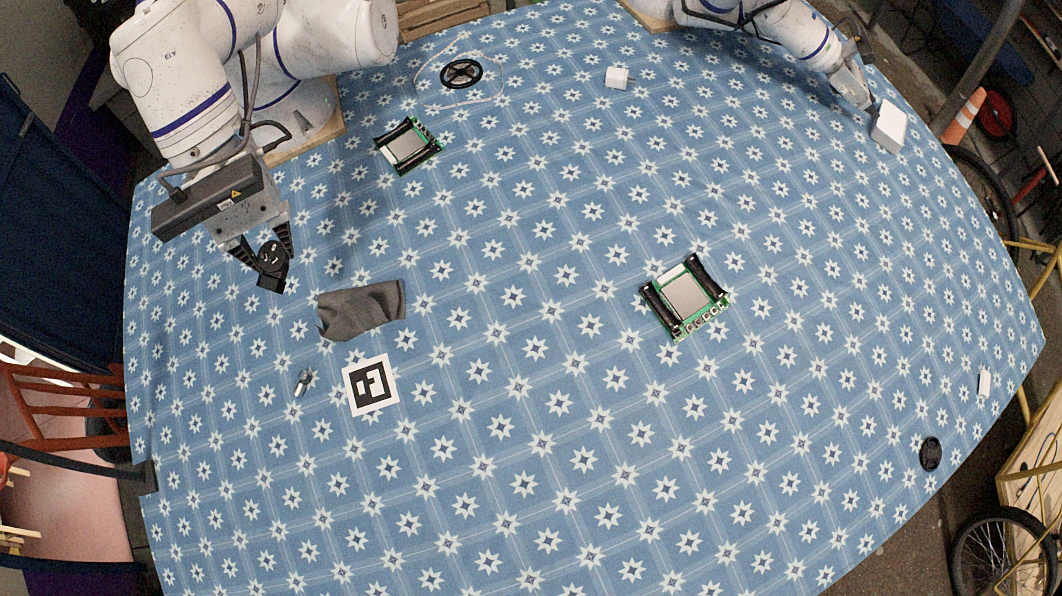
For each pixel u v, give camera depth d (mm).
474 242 738
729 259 692
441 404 643
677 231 718
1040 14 936
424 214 766
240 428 645
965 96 1101
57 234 1260
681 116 811
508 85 871
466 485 596
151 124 330
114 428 1175
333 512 589
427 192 783
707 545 534
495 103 853
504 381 649
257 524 583
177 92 319
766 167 756
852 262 671
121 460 1253
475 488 594
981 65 940
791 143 775
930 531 1082
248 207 448
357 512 588
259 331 708
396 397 651
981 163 955
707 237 710
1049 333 1252
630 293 684
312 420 645
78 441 729
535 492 586
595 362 649
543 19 956
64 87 1430
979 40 1343
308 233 774
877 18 2006
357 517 585
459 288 709
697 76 854
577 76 869
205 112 351
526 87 865
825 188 731
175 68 306
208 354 700
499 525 572
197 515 587
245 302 732
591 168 776
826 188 731
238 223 453
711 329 652
